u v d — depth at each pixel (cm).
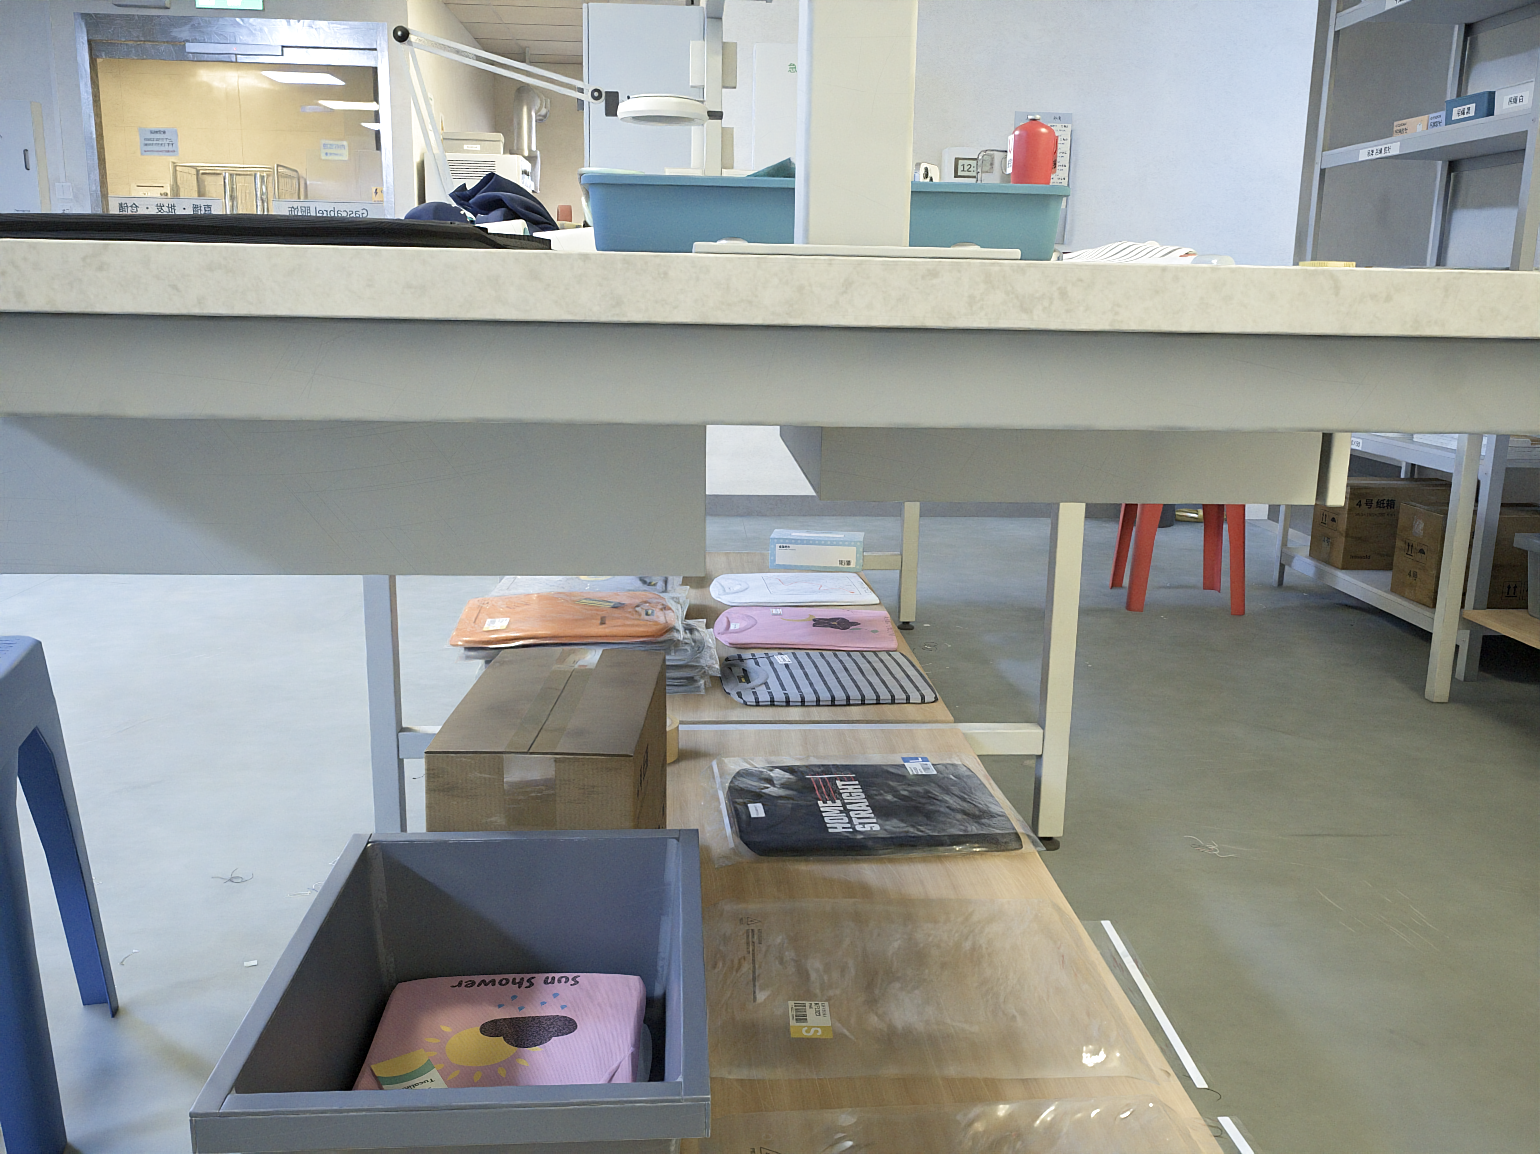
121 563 78.4
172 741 244.8
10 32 718.8
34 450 76.7
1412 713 275.9
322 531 78.9
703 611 267.2
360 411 51.0
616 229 57.4
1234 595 357.9
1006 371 52.4
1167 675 300.1
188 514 78.1
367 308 47.1
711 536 457.3
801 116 49.1
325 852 198.5
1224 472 113.0
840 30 47.2
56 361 49.8
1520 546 271.9
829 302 48.2
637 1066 105.1
